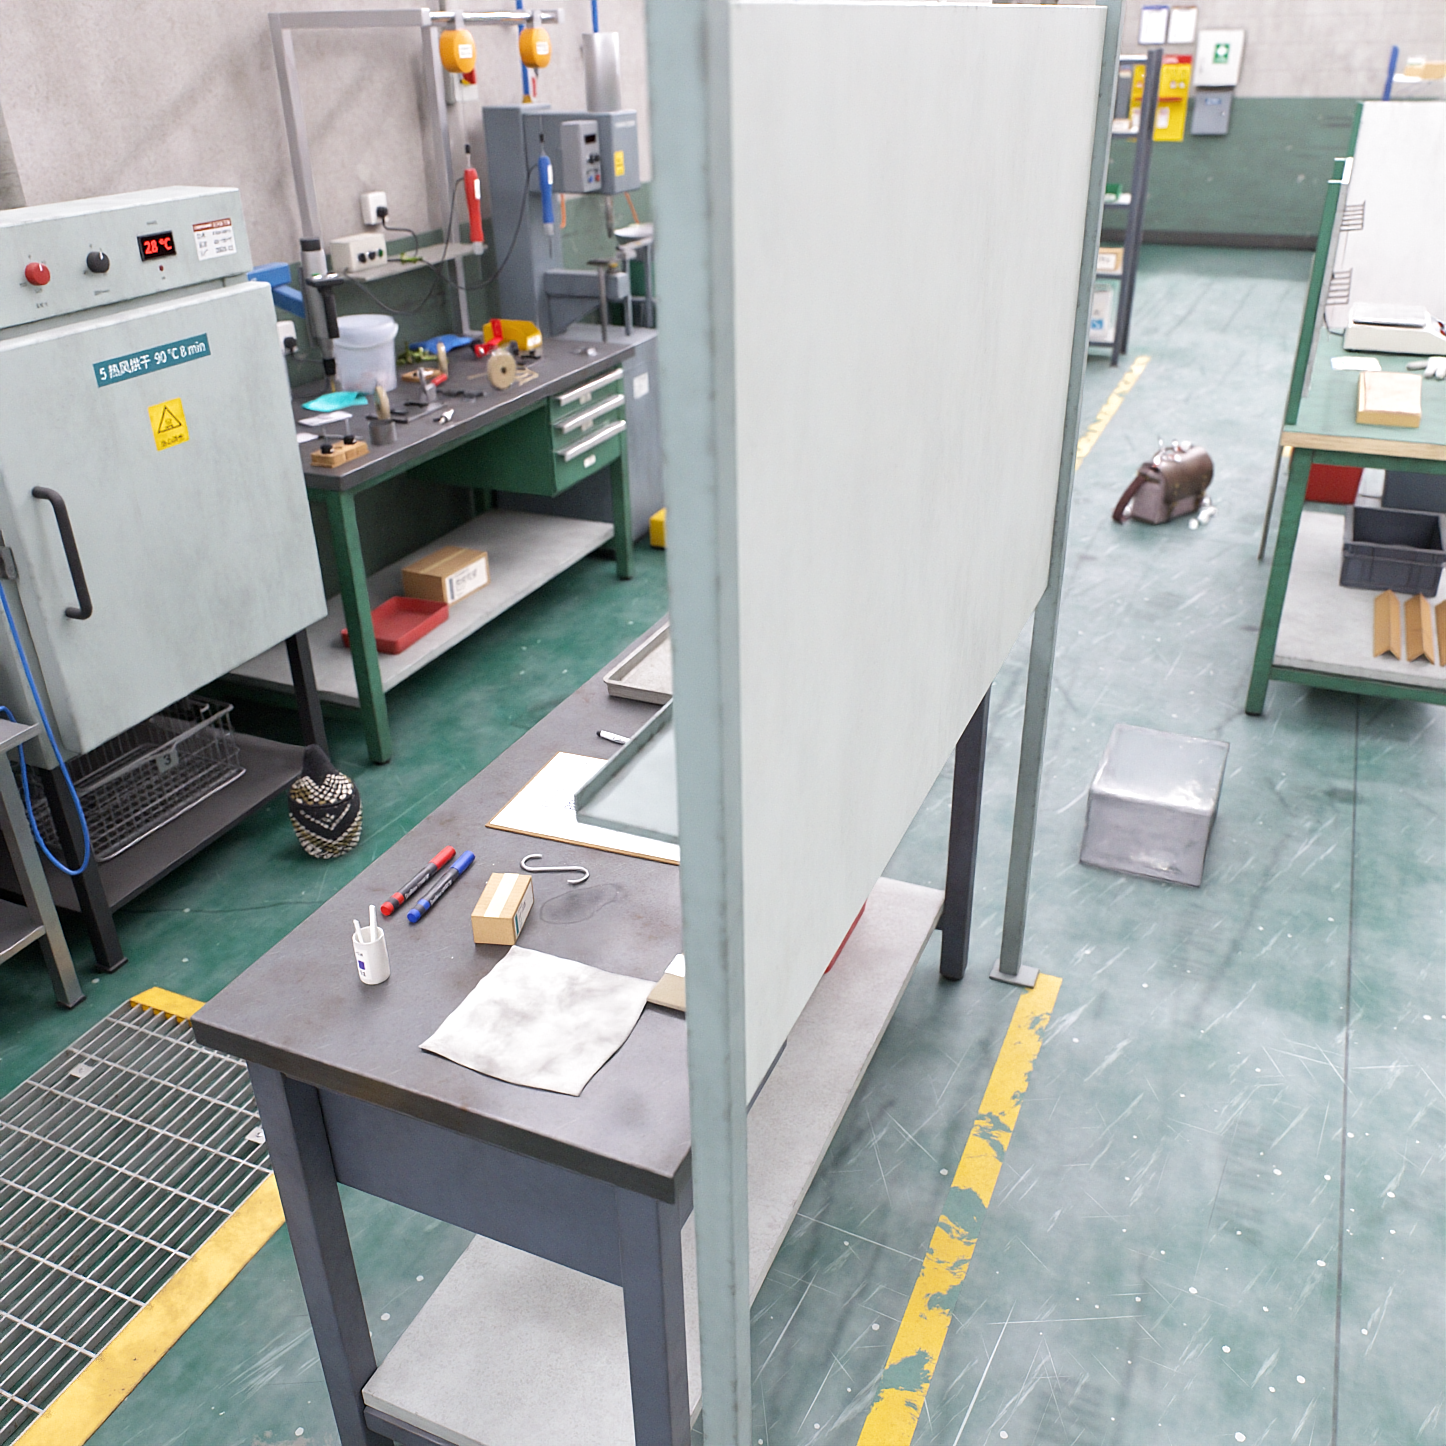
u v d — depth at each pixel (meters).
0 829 3.143
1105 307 7.730
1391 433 3.404
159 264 2.641
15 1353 2.043
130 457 2.603
